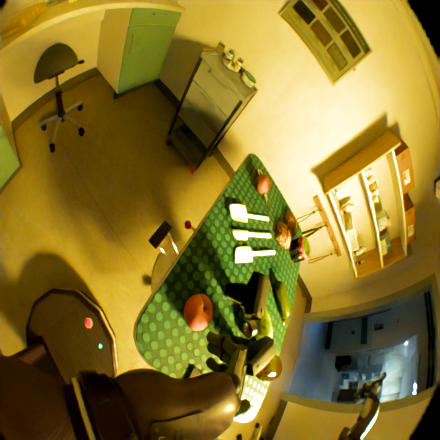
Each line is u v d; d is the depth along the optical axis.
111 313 0.886
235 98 0.939
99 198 1.042
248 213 0.640
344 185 0.996
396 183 0.595
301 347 1.791
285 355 1.586
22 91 0.492
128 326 0.921
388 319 1.244
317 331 2.134
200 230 0.497
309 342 1.928
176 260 0.433
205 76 0.940
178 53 1.302
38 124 0.792
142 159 1.329
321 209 1.339
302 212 1.517
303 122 1.076
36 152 0.766
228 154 1.705
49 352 0.423
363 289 1.314
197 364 0.370
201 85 0.995
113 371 0.602
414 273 0.624
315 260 1.699
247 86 1.038
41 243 0.705
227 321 0.456
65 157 0.933
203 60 0.872
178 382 0.085
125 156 1.246
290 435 0.910
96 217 0.998
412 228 0.526
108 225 1.036
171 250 1.236
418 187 0.468
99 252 0.952
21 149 0.663
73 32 0.624
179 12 0.966
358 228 1.143
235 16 0.854
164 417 0.062
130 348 0.879
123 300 0.957
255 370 0.279
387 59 0.305
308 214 1.425
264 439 1.011
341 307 1.501
